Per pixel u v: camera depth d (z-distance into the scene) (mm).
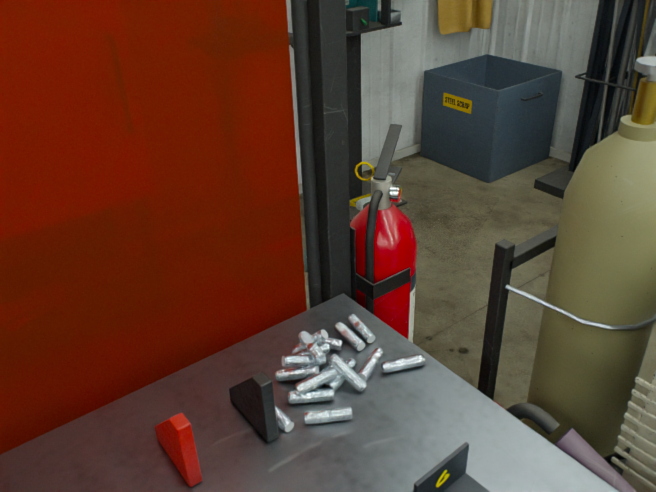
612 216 907
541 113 3319
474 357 2123
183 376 828
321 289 1073
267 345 876
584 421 1105
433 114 3442
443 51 3513
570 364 1061
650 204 886
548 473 672
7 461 716
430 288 2485
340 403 774
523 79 3488
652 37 2904
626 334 999
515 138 3268
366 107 3334
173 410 775
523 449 701
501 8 3518
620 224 904
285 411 766
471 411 754
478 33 3615
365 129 3393
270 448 717
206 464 701
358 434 730
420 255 2701
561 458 688
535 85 3188
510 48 3559
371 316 923
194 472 667
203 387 808
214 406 778
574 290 999
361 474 681
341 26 844
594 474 669
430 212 3038
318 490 665
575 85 3308
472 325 2272
